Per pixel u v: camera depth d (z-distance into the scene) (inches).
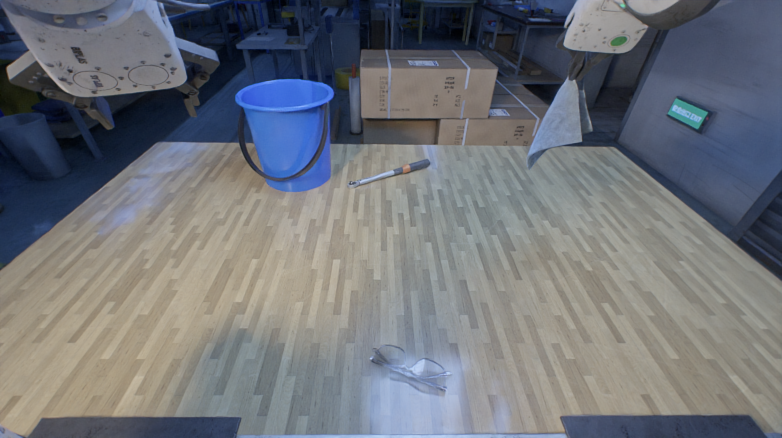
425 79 68.41
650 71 112.48
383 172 45.38
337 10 214.95
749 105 83.44
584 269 31.55
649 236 35.54
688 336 26.02
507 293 29.11
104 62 10.88
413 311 27.46
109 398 21.70
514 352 24.72
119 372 23.07
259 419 20.86
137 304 27.58
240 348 24.62
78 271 30.35
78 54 10.30
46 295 28.16
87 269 30.56
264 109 33.96
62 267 30.71
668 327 26.63
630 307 28.13
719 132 90.68
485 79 68.83
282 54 235.76
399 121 76.92
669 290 29.67
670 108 104.07
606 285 30.02
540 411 21.49
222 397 21.86
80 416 20.83
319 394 22.11
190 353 24.25
